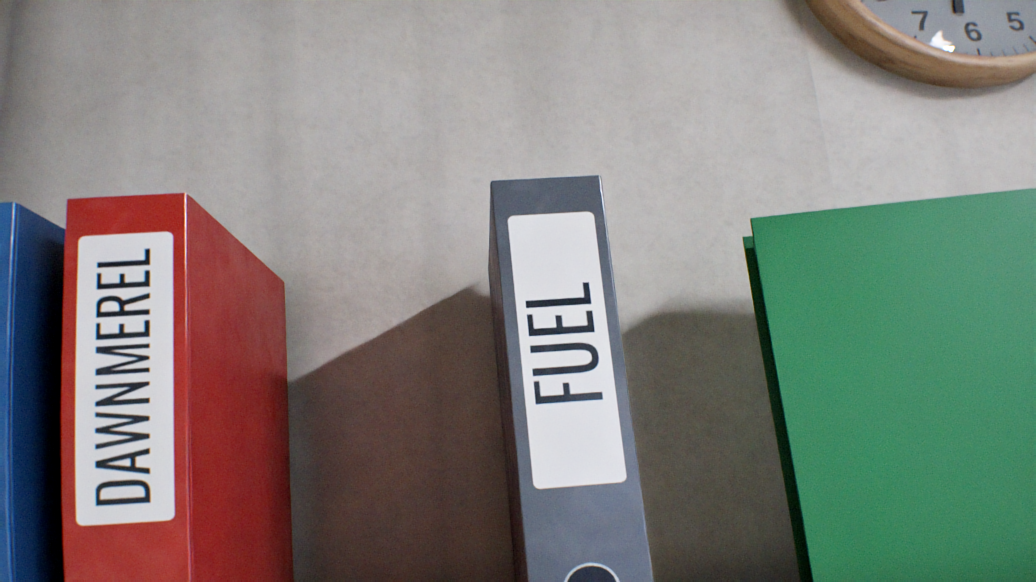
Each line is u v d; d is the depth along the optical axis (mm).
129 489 398
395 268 698
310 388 669
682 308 713
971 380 539
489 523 657
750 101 765
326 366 674
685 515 672
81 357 410
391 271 697
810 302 563
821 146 760
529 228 447
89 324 414
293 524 644
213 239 477
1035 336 540
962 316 548
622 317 706
